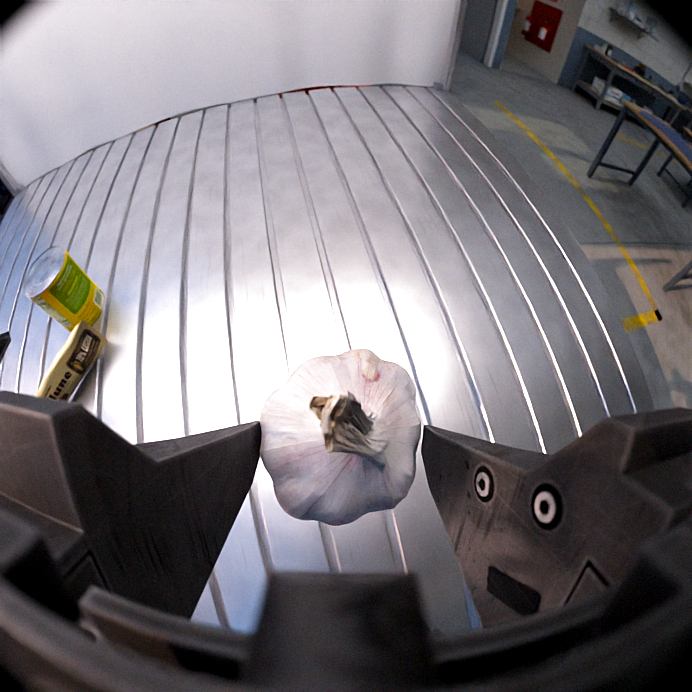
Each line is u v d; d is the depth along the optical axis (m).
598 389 0.342
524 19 2.716
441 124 0.562
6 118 0.355
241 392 0.352
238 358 0.356
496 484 0.060
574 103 2.711
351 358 0.106
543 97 2.598
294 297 0.385
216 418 0.328
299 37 0.497
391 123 0.551
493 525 0.059
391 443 0.089
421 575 0.266
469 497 0.071
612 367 0.351
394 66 0.600
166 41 0.415
